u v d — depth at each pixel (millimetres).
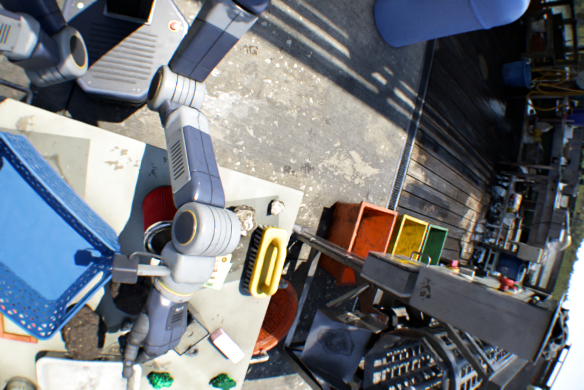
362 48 1891
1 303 277
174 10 975
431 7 1557
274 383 1844
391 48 2068
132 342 310
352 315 1179
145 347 315
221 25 397
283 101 1592
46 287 384
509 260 3502
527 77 3531
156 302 322
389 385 1251
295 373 1950
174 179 364
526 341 500
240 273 612
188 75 470
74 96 1009
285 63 1565
